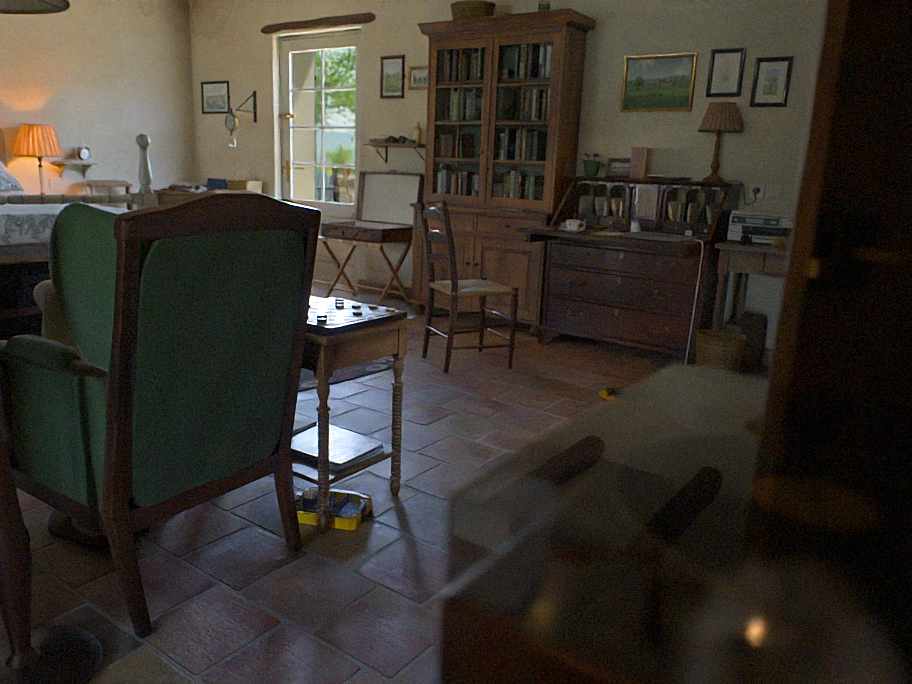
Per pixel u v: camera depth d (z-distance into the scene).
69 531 2.049
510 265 4.820
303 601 1.824
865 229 0.772
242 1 6.491
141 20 6.576
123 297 1.434
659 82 4.438
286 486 2.028
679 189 4.455
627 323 4.287
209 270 1.581
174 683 1.522
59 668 1.509
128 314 1.454
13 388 1.761
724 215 4.072
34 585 1.844
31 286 3.511
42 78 5.982
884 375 0.950
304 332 1.917
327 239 5.555
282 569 1.966
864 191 0.792
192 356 1.628
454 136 5.123
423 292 5.306
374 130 5.842
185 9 6.905
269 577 1.926
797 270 0.755
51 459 1.716
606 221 4.568
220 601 1.811
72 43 6.127
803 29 3.940
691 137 4.386
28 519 2.172
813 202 0.734
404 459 2.730
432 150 5.154
